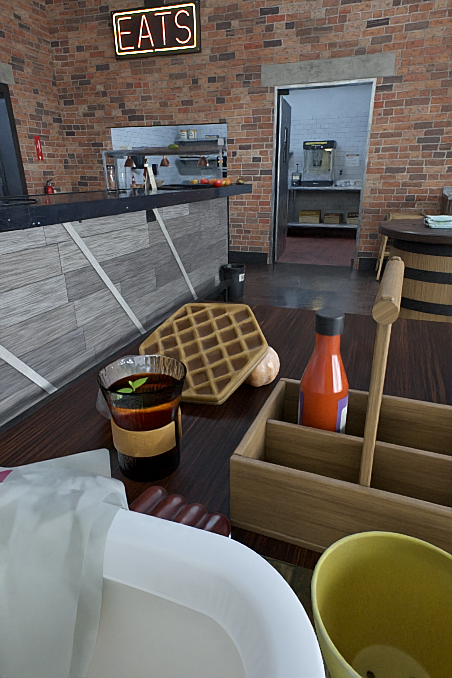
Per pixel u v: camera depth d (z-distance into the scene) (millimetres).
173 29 5285
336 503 328
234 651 169
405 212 5148
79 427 525
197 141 8766
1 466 459
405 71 4697
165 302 3339
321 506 335
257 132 5399
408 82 4720
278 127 5399
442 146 4809
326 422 416
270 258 5881
